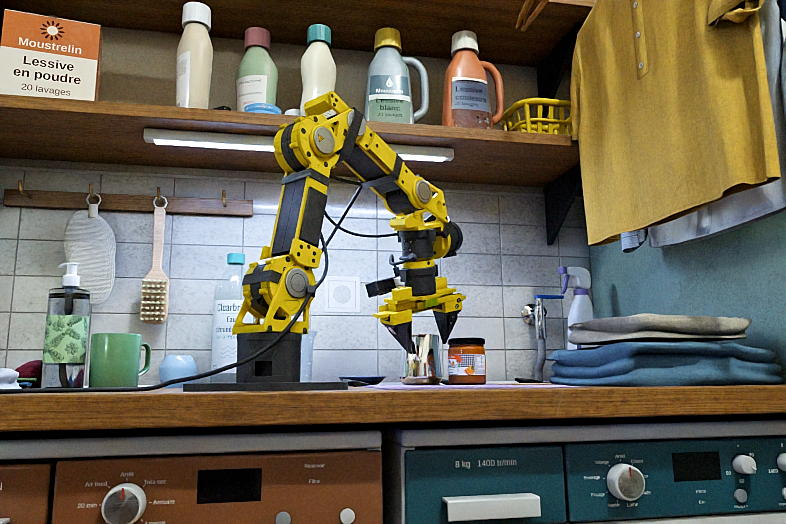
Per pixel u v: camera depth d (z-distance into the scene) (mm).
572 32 1445
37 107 1095
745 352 932
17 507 703
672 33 989
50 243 1315
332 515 768
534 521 816
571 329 1111
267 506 755
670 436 878
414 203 1116
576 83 1288
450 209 1508
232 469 754
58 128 1178
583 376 1008
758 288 1031
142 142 1251
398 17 1399
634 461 858
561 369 1064
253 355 822
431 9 1370
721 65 888
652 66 1031
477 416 784
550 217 1528
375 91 1342
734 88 872
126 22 1409
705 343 914
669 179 985
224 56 1473
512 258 1517
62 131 1193
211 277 1368
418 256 1130
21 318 1278
